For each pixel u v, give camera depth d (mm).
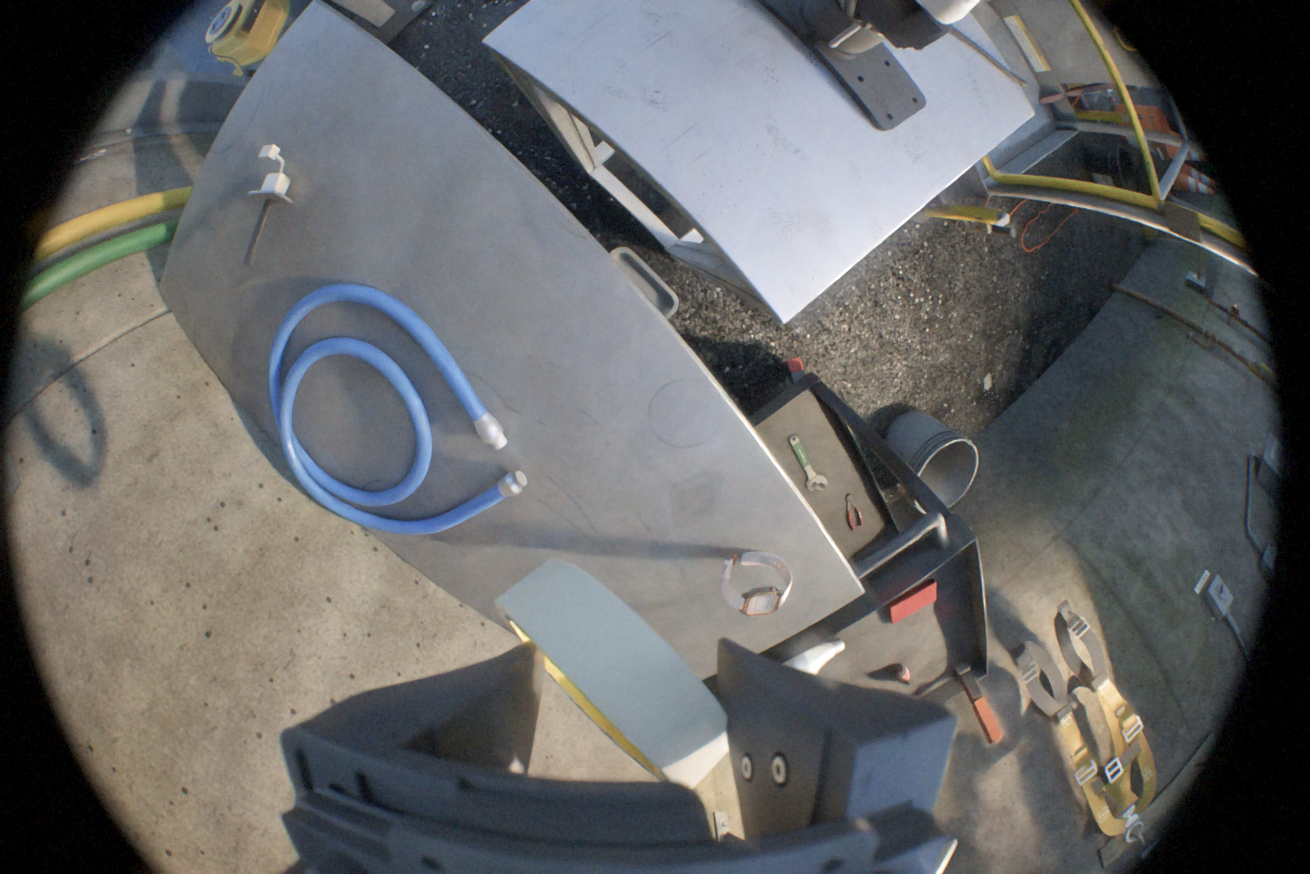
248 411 308
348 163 211
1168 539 469
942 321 1145
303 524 324
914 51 179
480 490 369
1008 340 1168
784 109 229
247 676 191
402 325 274
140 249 154
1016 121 192
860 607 552
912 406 1313
